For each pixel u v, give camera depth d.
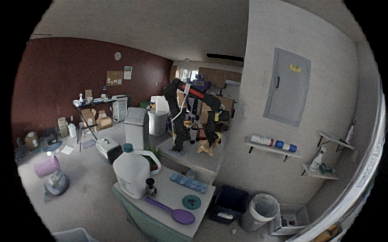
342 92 0.448
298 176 0.794
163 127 2.761
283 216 0.852
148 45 2.849
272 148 0.779
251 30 0.713
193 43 2.540
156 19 1.348
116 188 0.413
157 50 3.452
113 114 3.078
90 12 0.608
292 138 0.782
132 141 1.729
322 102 0.595
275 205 0.783
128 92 3.474
